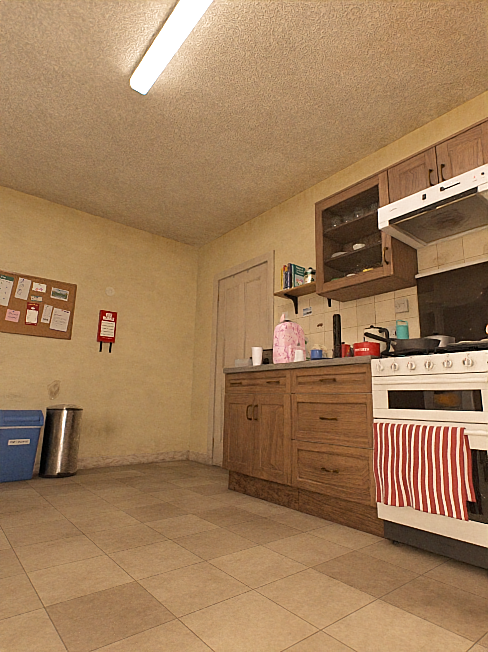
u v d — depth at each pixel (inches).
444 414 65.40
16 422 118.89
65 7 73.94
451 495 60.17
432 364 67.86
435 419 66.43
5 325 131.03
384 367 75.55
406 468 66.65
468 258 88.74
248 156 117.58
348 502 81.48
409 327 97.54
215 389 160.59
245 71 87.36
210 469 145.15
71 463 127.00
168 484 117.70
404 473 66.81
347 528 79.78
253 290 150.86
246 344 149.44
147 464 153.24
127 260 163.72
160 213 154.73
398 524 70.78
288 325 107.08
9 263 135.01
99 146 114.46
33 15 75.62
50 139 111.84
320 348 110.34
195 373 174.48
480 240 87.26
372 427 76.83
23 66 87.34
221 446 151.75
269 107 97.87
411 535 68.69
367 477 76.43
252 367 107.35
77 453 130.31
